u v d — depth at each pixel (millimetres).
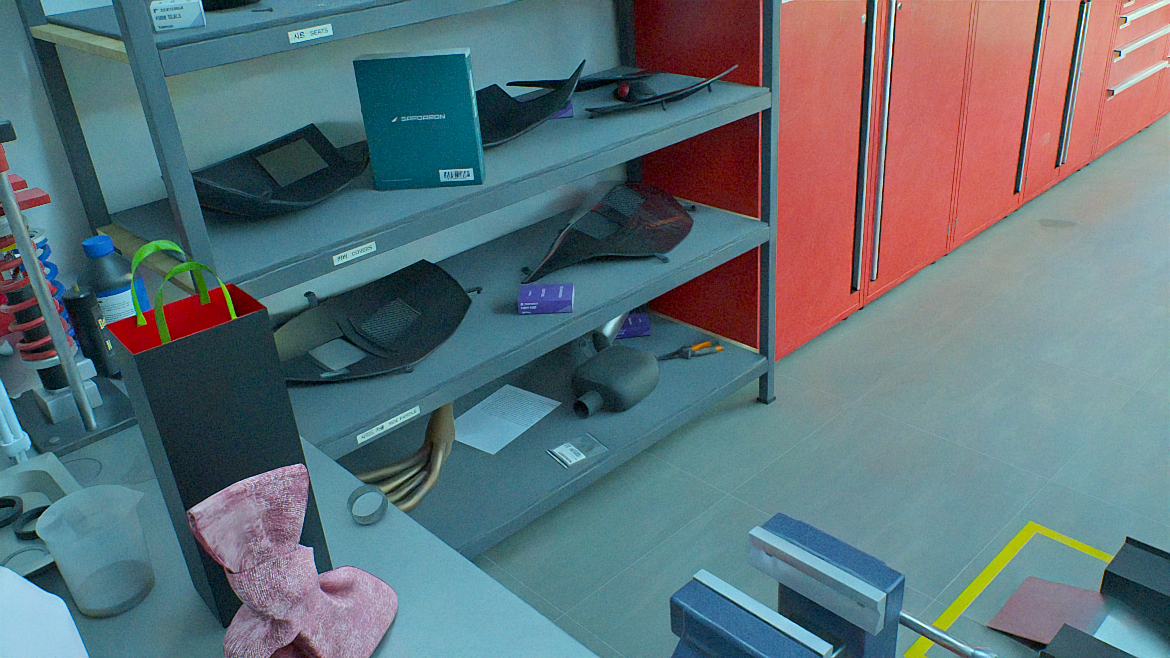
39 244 1545
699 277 3112
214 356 913
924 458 2683
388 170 1993
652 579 2334
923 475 2616
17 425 1299
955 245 3821
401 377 2082
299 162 2071
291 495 861
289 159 2067
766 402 2983
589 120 2385
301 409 1994
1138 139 4952
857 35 2921
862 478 2624
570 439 2592
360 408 1980
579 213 2728
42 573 1120
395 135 1958
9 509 1231
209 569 981
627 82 2519
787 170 2872
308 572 869
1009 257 3806
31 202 1252
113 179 2023
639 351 2797
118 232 1944
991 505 2485
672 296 3240
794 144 2858
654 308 3330
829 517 2490
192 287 1665
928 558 2328
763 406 2980
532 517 2374
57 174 1946
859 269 3323
